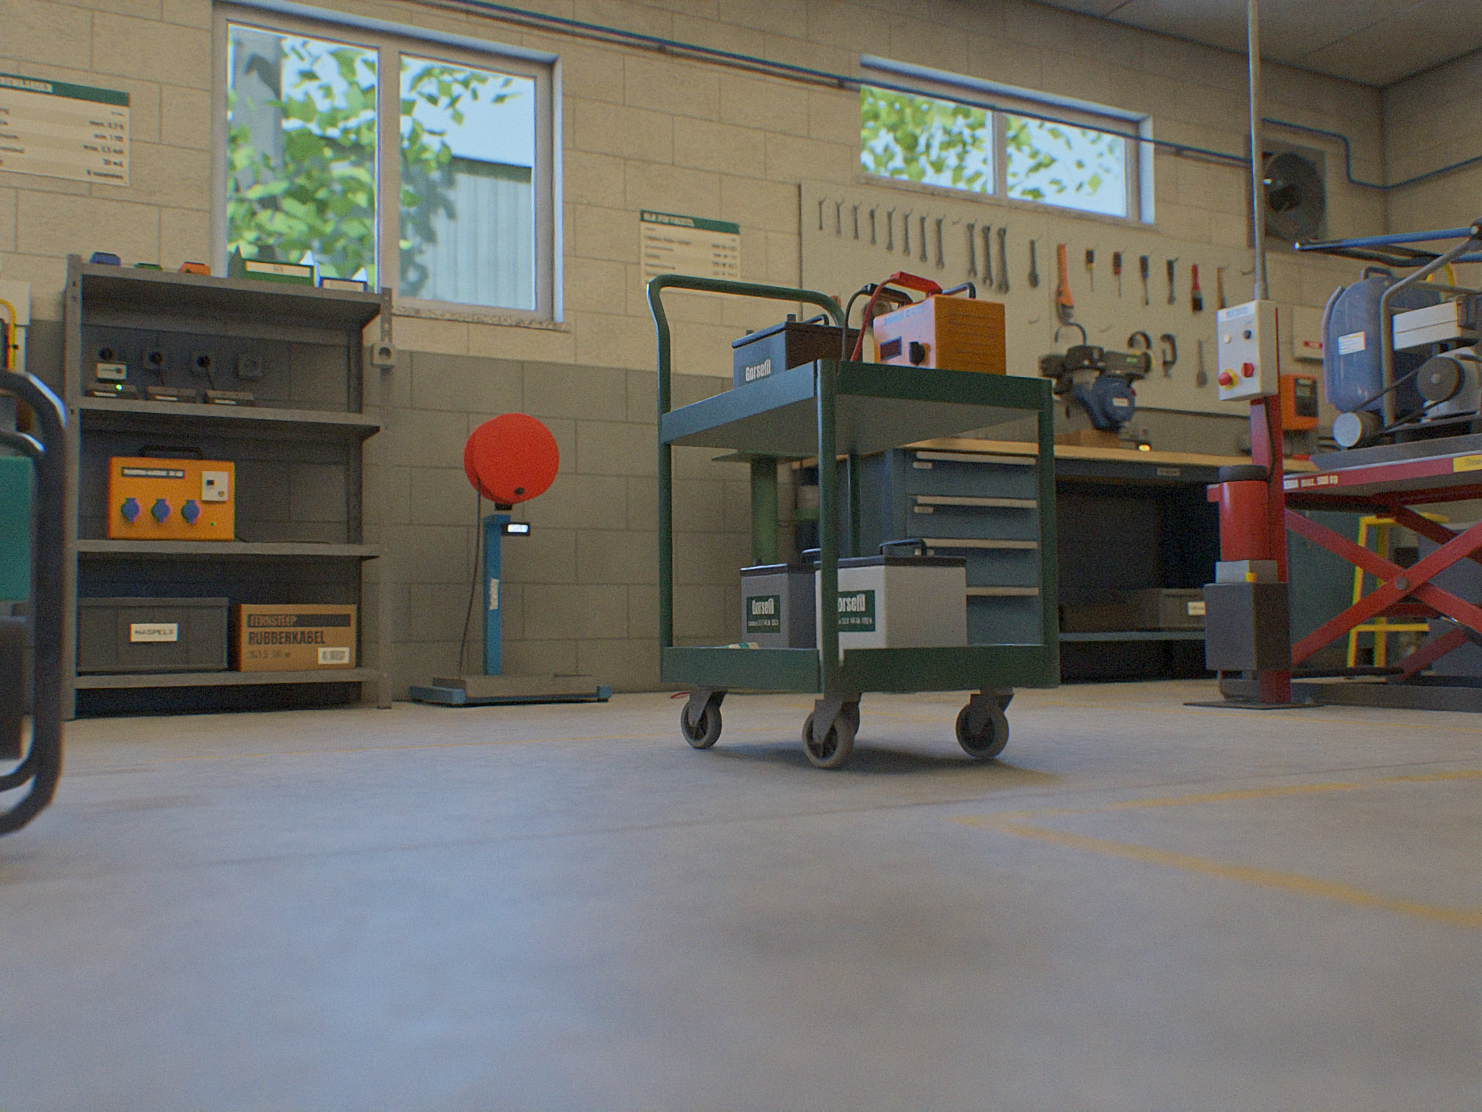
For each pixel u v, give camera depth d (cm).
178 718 387.5
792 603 252.5
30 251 425.9
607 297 514.3
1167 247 644.9
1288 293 684.0
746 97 546.9
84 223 433.4
